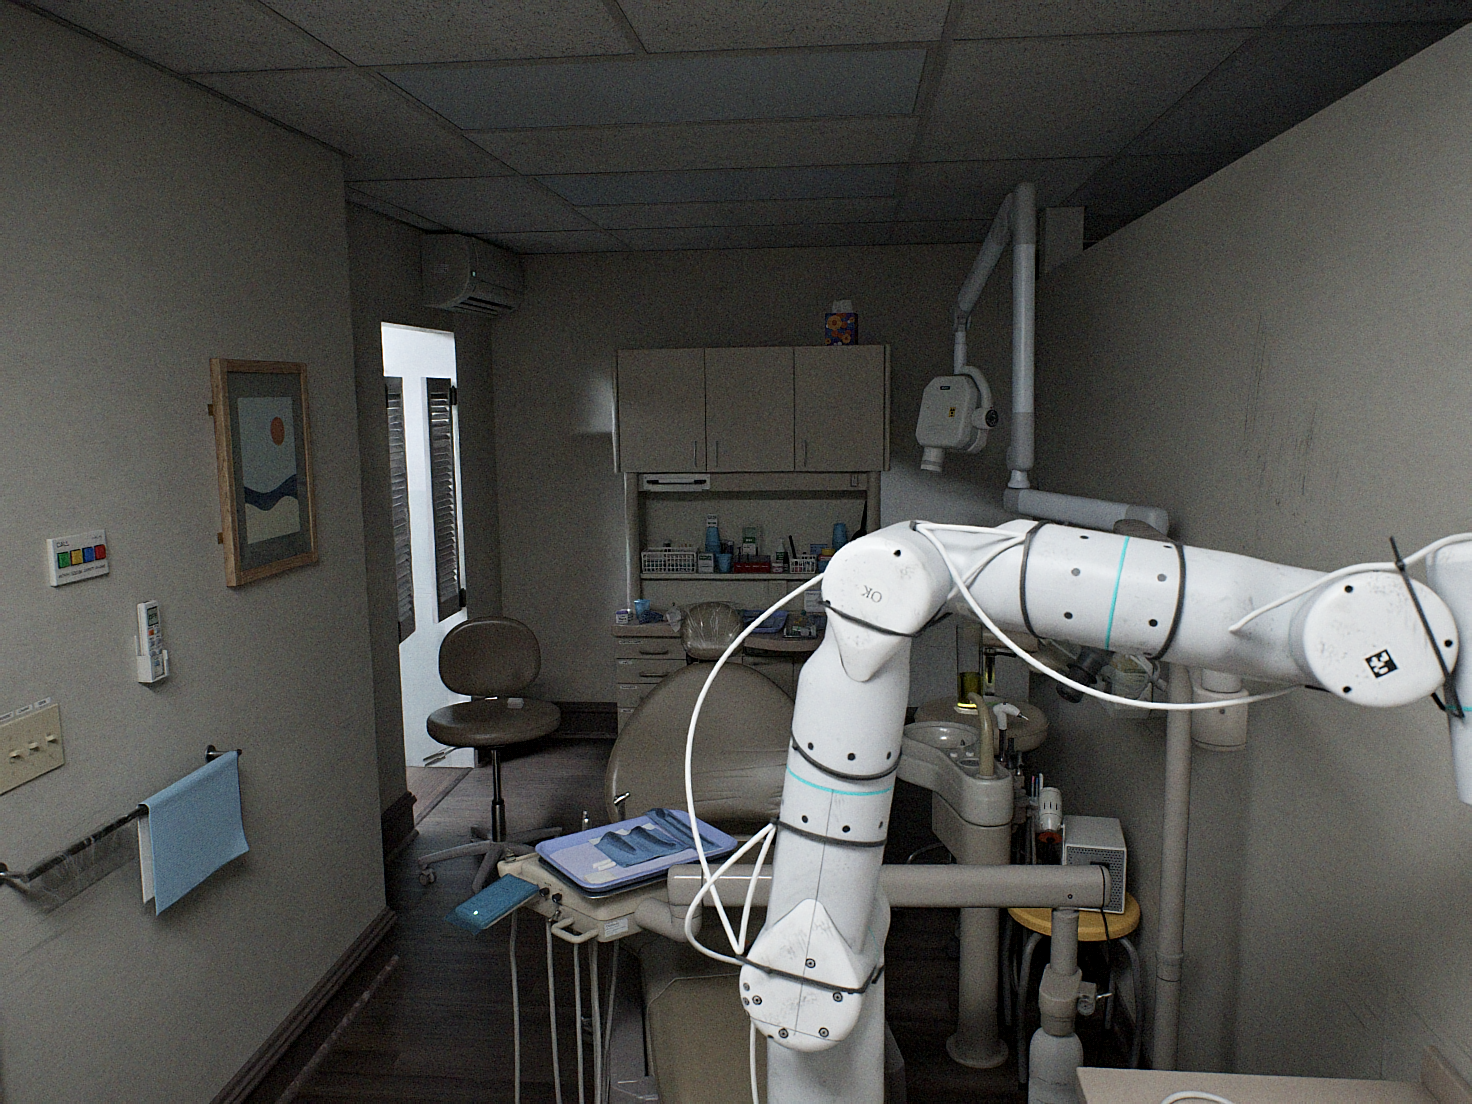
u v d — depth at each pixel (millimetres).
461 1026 3182
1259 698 1009
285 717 2902
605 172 3535
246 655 2712
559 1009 3264
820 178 3680
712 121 2878
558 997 3329
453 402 5120
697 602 4651
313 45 2210
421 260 4692
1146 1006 2855
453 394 5115
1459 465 1400
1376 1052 1615
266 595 2806
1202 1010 2406
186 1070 2465
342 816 3231
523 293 5590
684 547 4715
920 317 5415
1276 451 1999
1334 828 1757
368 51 2266
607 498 5693
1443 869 1435
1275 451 2003
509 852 2304
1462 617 815
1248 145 3259
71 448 2097
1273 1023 2006
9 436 1941
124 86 2248
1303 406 1880
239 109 2675
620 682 4419
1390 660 818
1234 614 947
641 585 4664
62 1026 2074
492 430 5659
